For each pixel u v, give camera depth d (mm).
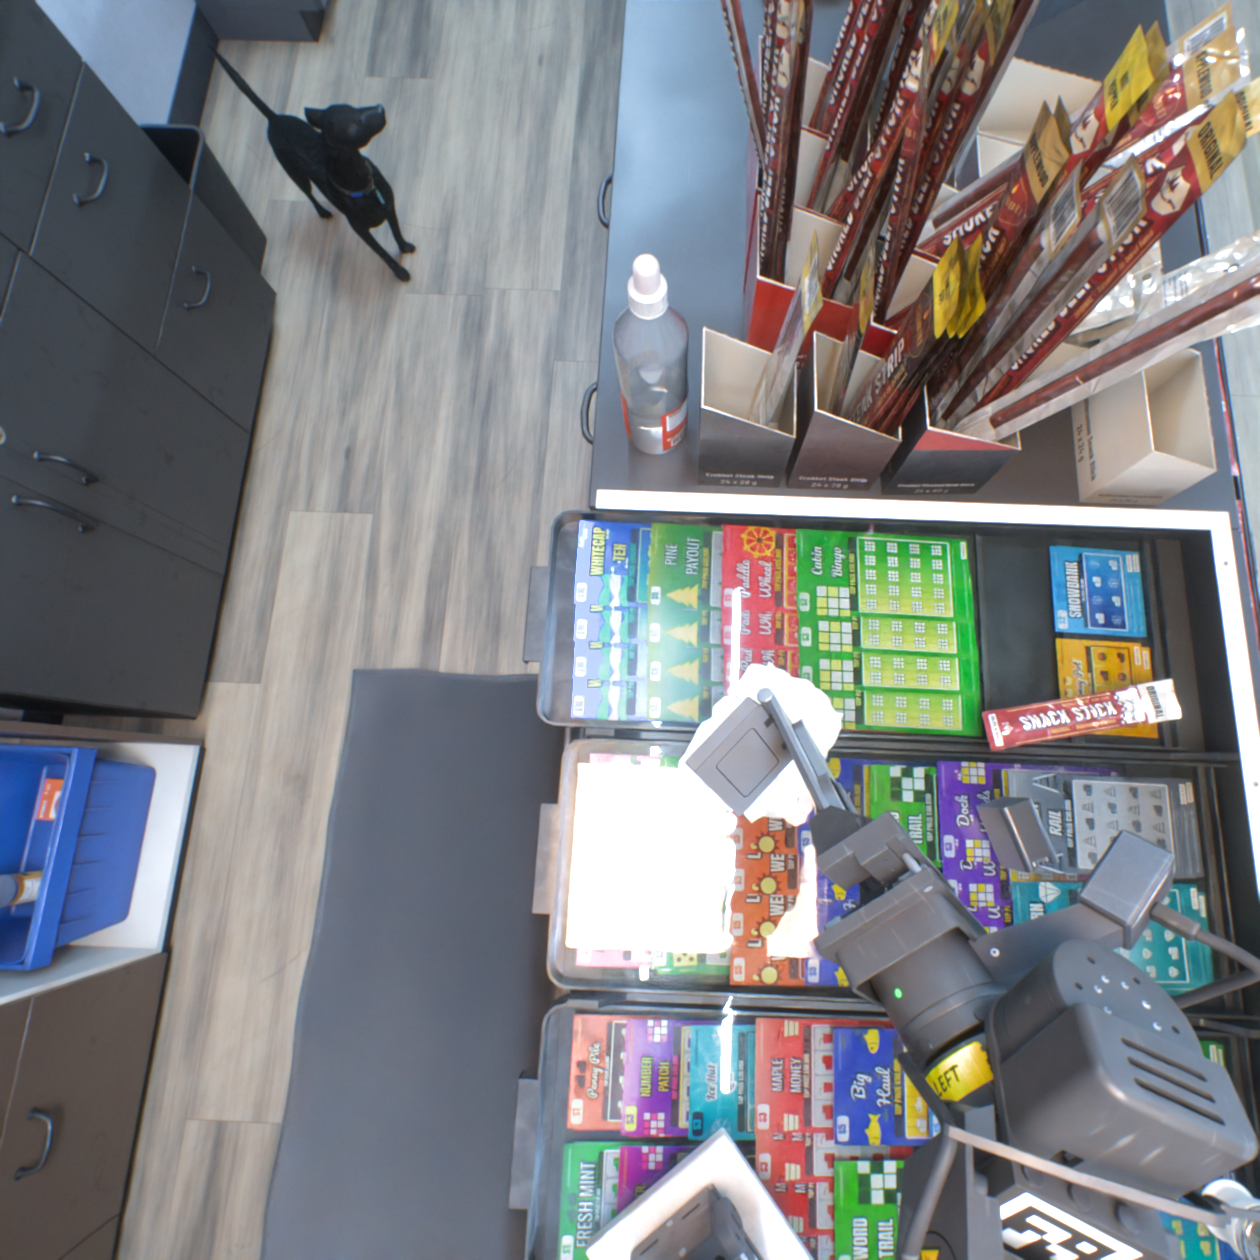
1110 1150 220
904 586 741
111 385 1315
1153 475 698
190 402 1523
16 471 1133
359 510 1787
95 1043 1303
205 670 1603
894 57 626
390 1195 1451
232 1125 1486
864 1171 617
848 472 729
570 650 739
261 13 2041
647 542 750
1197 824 695
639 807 692
